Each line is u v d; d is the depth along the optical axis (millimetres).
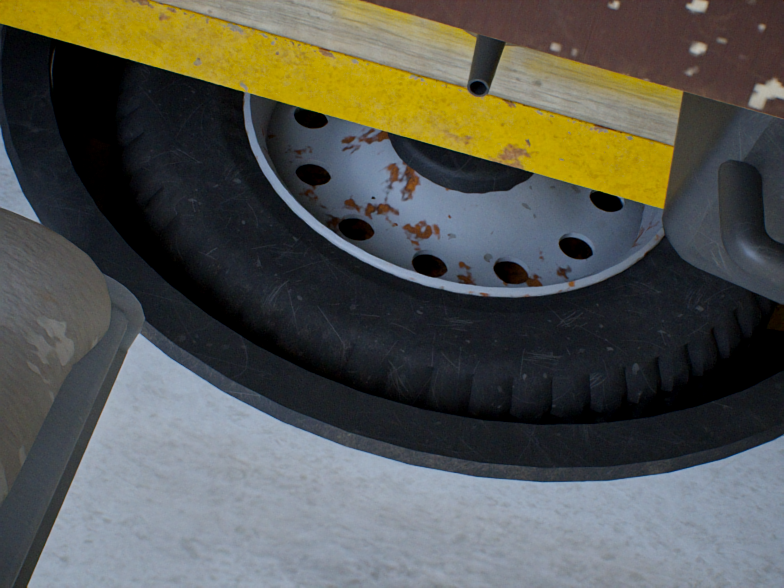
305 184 1946
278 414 1657
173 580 1547
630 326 1829
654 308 1850
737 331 1872
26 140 1805
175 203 1837
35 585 1527
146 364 1674
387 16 1533
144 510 1581
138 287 1708
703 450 1699
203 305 1820
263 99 1976
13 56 1878
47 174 1780
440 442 1656
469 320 1802
